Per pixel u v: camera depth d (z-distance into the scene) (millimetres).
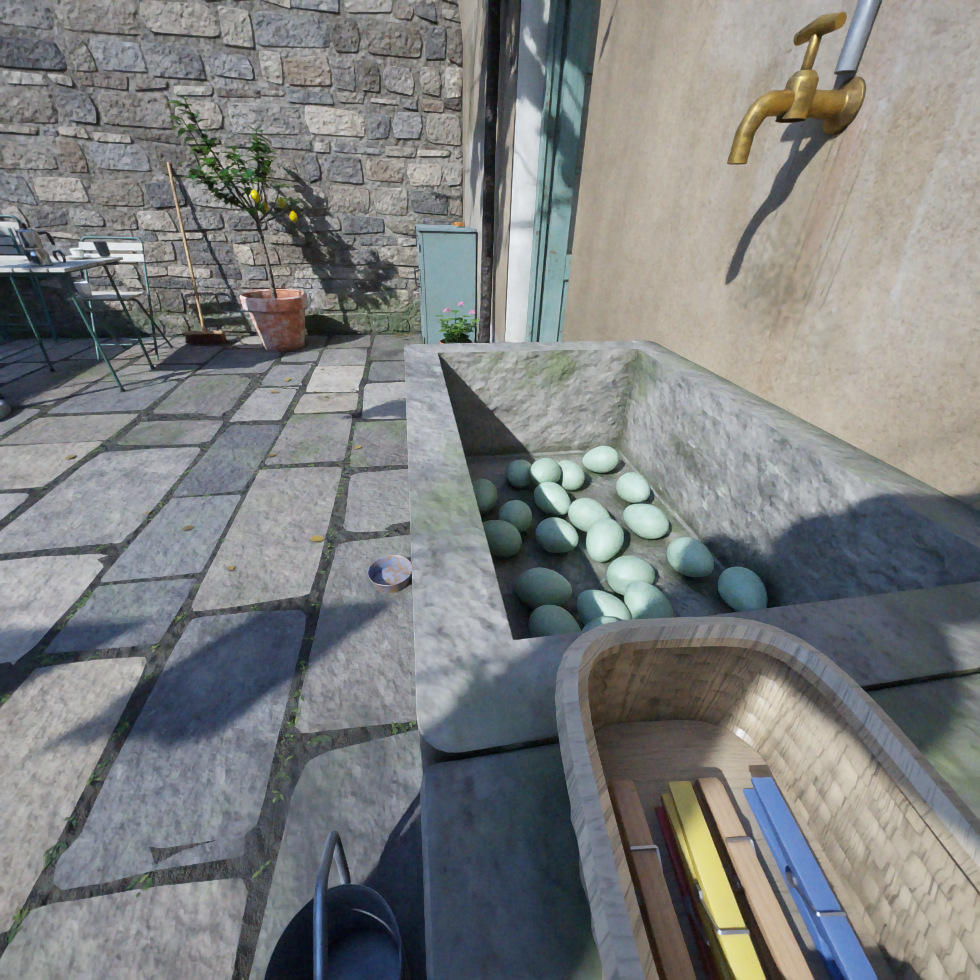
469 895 179
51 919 738
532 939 169
